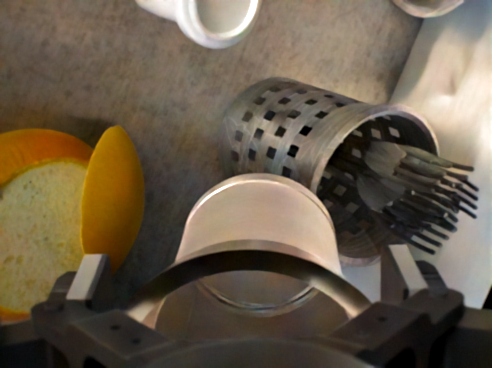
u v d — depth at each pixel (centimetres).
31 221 59.3
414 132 66.5
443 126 75.4
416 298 23.1
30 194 58.7
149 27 65.6
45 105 63.1
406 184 60.4
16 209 58.4
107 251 61.5
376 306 21.4
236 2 58.8
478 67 74.2
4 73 60.8
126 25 64.6
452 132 74.6
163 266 72.8
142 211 65.3
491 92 72.6
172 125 69.2
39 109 63.0
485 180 71.1
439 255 72.6
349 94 77.9
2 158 57.6
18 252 59.4
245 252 24.3
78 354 21.0
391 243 67.5
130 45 65.2
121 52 65.0
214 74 69.9
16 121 62.3
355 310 24.7
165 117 68.7
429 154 62.7
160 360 15.2
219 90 70.6
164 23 66.2
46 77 62.5
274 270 24.4
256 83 71.8
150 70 66.7
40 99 62.8
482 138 72.2
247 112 72.4
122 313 21.4
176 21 60.7
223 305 34.6
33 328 22.9
